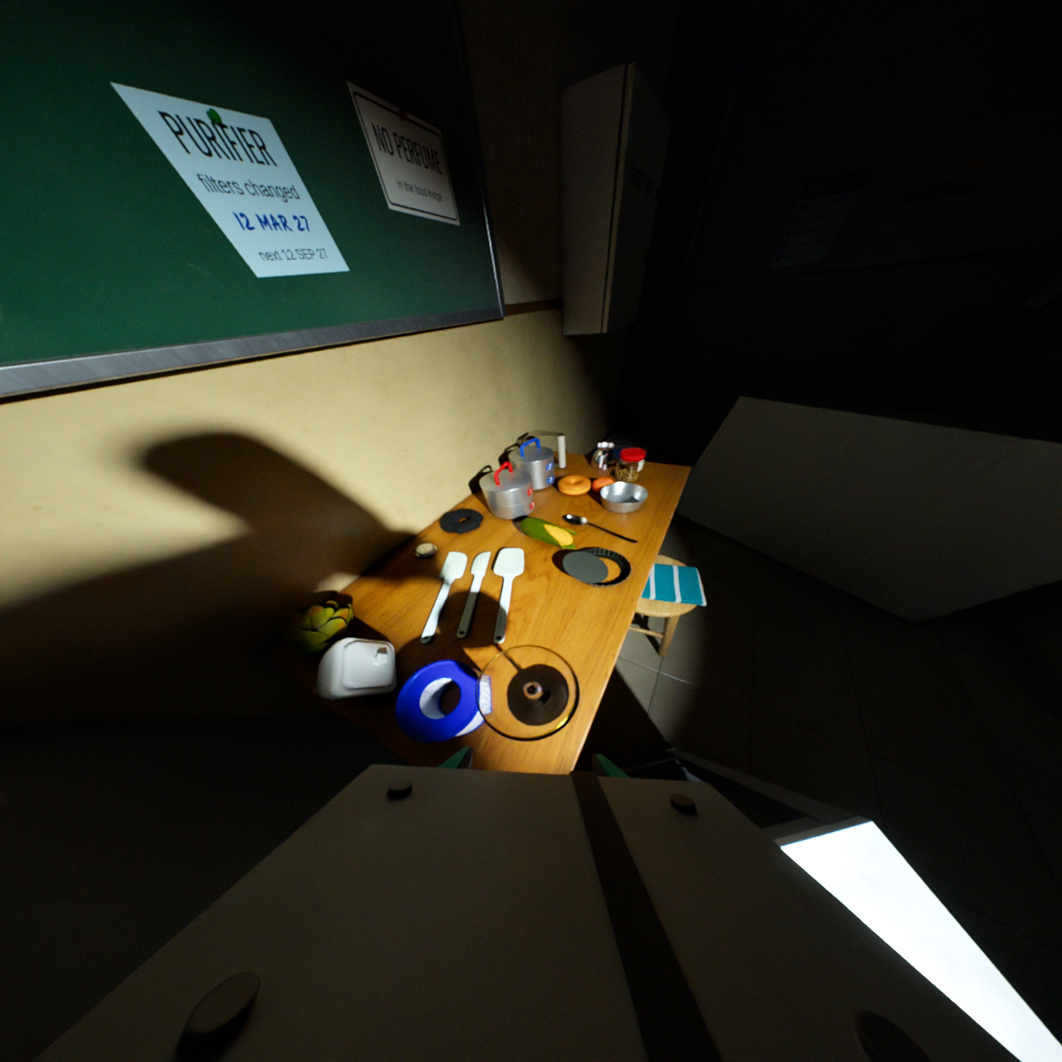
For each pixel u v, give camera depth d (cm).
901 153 145.6
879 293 184.4
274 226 29.6
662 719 89.8
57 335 22.4
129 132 21.7
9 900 17.8
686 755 68.5
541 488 78.5
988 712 84.3
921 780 74.5
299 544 46.1
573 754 32.9
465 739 35.0
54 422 24.5
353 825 5.9
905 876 25.7
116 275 23.5
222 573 38.9
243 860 26.7
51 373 22.5
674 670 100.9
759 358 235.7
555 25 48.2
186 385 29.8
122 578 31.3
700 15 103.5
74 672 31.1
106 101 20.6
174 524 33.1
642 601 78.5
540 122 53.0
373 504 55.0
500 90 44.8
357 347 42.0
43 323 21.8
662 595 78.5
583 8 51.3
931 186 149.3
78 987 16.0
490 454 81.7
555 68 51.3
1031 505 72.7
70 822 23.3
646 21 66.2
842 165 154.3
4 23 17.4
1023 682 89.4
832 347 213.4
